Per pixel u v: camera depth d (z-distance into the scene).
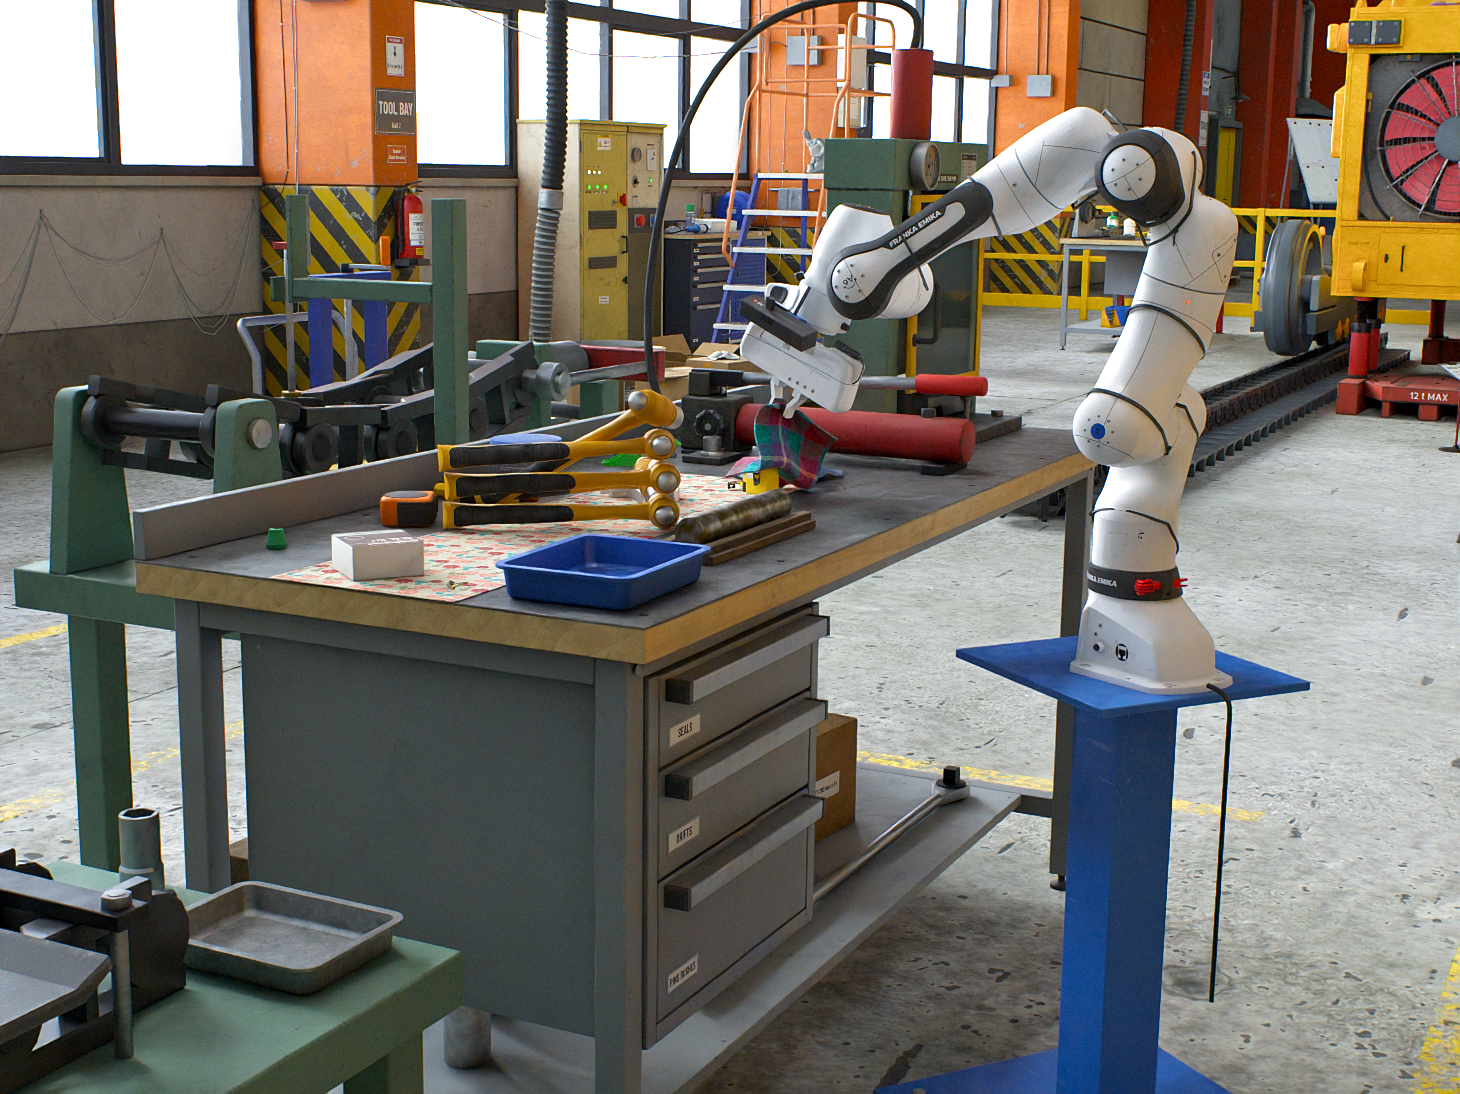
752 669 2.260
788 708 2.432
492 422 3.347
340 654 2.285
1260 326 12.051
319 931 2.010
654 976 2.177
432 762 2.249
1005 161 2.543
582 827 2.169
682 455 3.230
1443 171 11.445
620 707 2.070
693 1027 2.682
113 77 9.510
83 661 2.919
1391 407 11.300
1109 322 15.698
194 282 10.169
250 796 2.385
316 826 2.345
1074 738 2.673
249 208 10.493
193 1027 1.791
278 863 2.383
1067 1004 2.734
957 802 3.663
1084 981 2.693
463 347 2.993
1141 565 2.553
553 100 10.037
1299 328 12.152
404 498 2.543
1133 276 16.007
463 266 2.972
